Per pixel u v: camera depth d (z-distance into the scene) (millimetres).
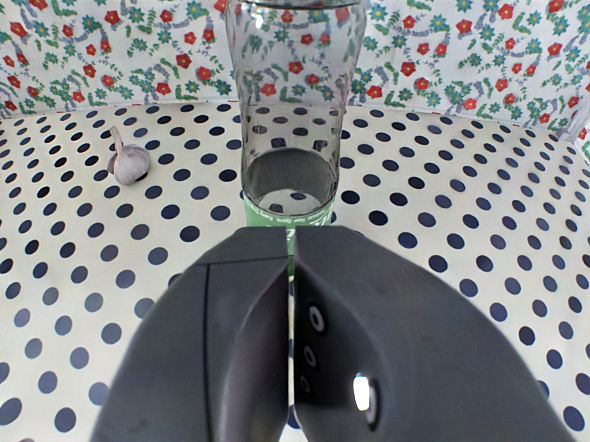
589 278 327
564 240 361
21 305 278
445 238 356
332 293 61
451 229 364
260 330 62
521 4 343
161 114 474
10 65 402
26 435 210
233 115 474
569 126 489
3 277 295
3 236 328
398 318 53
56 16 353
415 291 60
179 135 443
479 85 455
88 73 433
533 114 485
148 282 308
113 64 427
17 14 347
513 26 369
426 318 53
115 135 350
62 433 214
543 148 478
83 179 389
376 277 65
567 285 321
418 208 380
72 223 346
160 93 476
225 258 73
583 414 236
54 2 339
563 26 358
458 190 402
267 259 73
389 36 406
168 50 419
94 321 279
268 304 64
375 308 55
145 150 379
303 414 98
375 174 410
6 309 273
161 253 329
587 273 331
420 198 390
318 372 77
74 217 351
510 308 305
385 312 54
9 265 305
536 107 473
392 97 485
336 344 64
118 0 349
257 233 88
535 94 453
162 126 456
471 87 459
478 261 339
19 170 398
